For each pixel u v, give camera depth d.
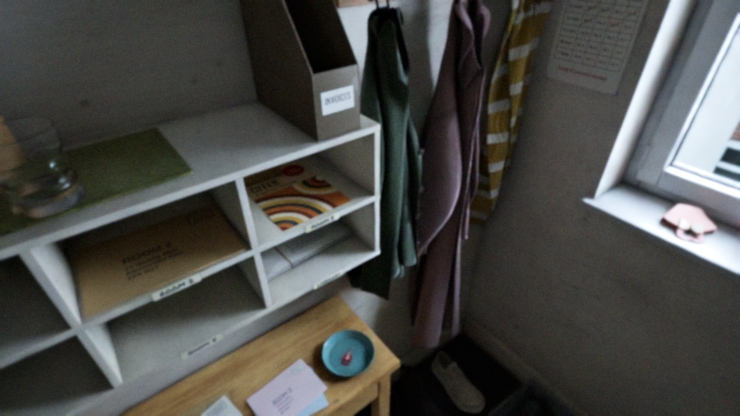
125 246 0.651
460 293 1.844
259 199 0.762
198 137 0.656
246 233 0.635
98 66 0.617
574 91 1.150
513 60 1.097
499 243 1.619
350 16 0.840
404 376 1.737
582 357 1.485
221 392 0.974
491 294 1.775
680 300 1.122
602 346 1.394
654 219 1.136
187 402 0.955
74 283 0.590
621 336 1.318
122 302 0.559
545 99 1.231
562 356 1.564
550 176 1.316
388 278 1.056
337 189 0.788
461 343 1.989
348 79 0.613
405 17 0.927
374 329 1.515
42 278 0.472
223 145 0.630
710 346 1.102
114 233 0.686
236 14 0.702
